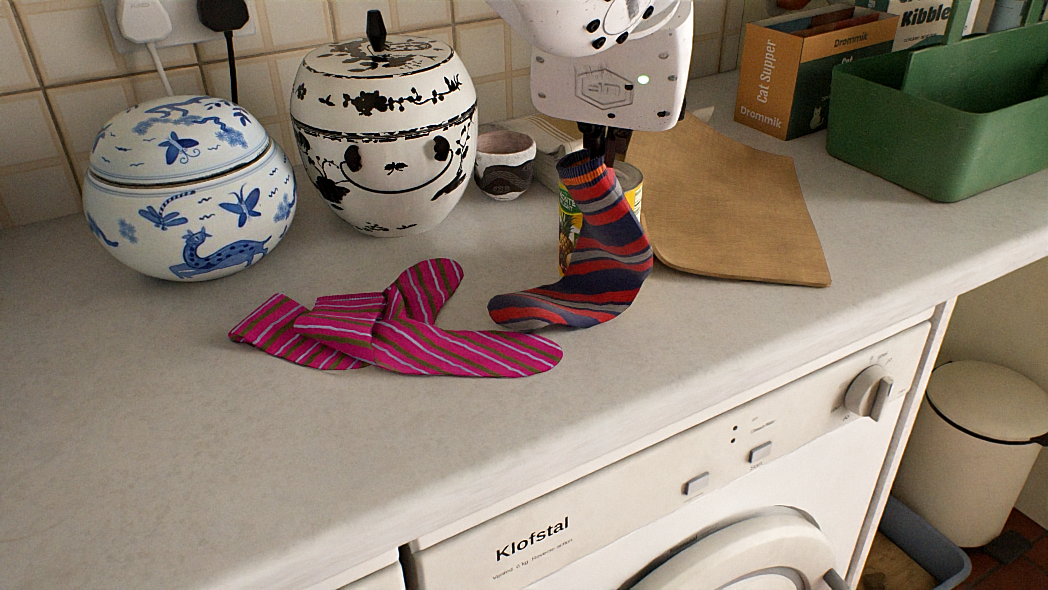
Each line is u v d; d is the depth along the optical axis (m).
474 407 0.589
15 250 0.805
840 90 0.920
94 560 0.476
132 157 0.648
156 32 0.800
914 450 1.542
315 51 0.775
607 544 0.700
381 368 0.631
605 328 0.673
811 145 1.008
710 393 0.628
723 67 1.266
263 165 0.700
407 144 0.724
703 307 0.698
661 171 0.888
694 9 1.179
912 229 0.814
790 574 0.882
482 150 0.890
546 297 0.698
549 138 0.937
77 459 0.549
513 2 0.297
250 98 0.911
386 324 0.662
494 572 0.631
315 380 0.619
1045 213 0.840
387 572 0.567
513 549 0.628
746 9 1.241
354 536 0.498
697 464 0.712
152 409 0.593
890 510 1.555
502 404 0.591
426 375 0.622
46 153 0.830
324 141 0.728
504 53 1.051
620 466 0.653
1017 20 1.237
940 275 0.741
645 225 0.727
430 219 0.804
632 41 0.446
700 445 0.699
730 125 1.072
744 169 0.923
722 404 0.688
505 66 1.061
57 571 0.470
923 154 0.853
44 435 0.570
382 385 0.613
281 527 0.495
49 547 0.485
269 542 0.485
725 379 0.630
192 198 0.655
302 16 0.896
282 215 0.721
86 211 0.680
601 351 0.645
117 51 0.811
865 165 0.927
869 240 0.796
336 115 0.712
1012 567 1.531
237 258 0.702
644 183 0.872
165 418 0.584
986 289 1.568
